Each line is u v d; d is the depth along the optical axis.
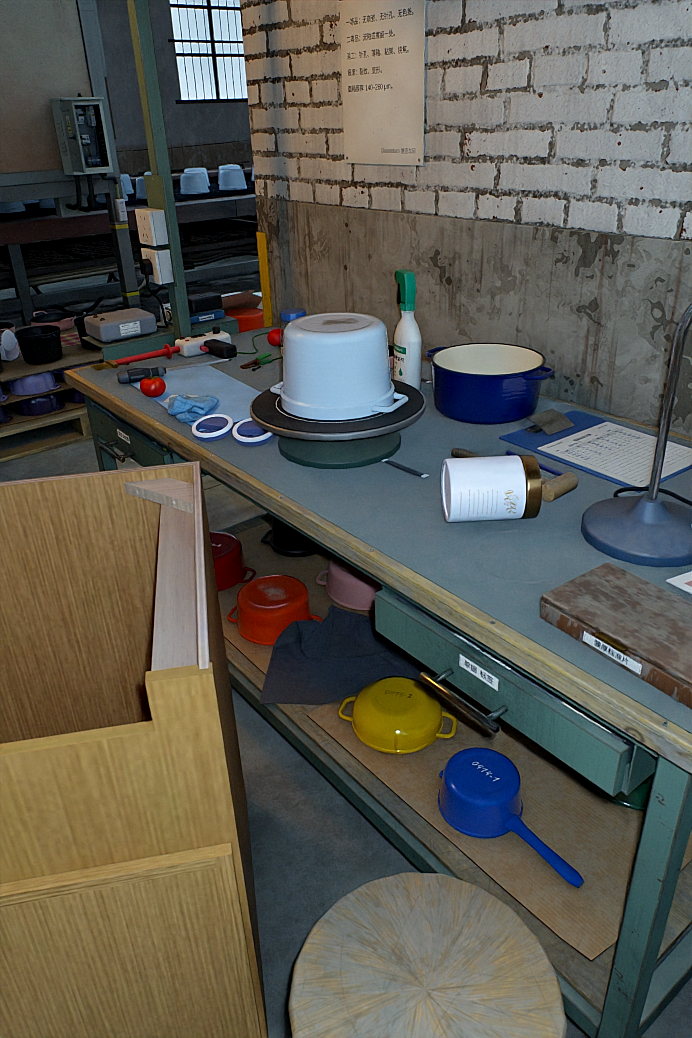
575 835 1.375
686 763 0.777
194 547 1.185
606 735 0.887
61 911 0.972
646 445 1.425
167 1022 1.122
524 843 1.364
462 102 1.659
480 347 1.699
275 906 1.551
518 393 1.523
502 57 1.546
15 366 3.798
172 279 2.085
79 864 0.952
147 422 1.652
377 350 1.351
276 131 2.203
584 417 1.568
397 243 1.954
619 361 1.554
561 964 1.174
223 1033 1.162
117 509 1.379
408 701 1.604
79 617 1.468
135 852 0.961
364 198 2.001
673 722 0.797
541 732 0.960
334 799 1.787
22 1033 1.071
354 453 1.411
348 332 1.320
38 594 1.428
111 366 1.955
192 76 8.846
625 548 1.074
